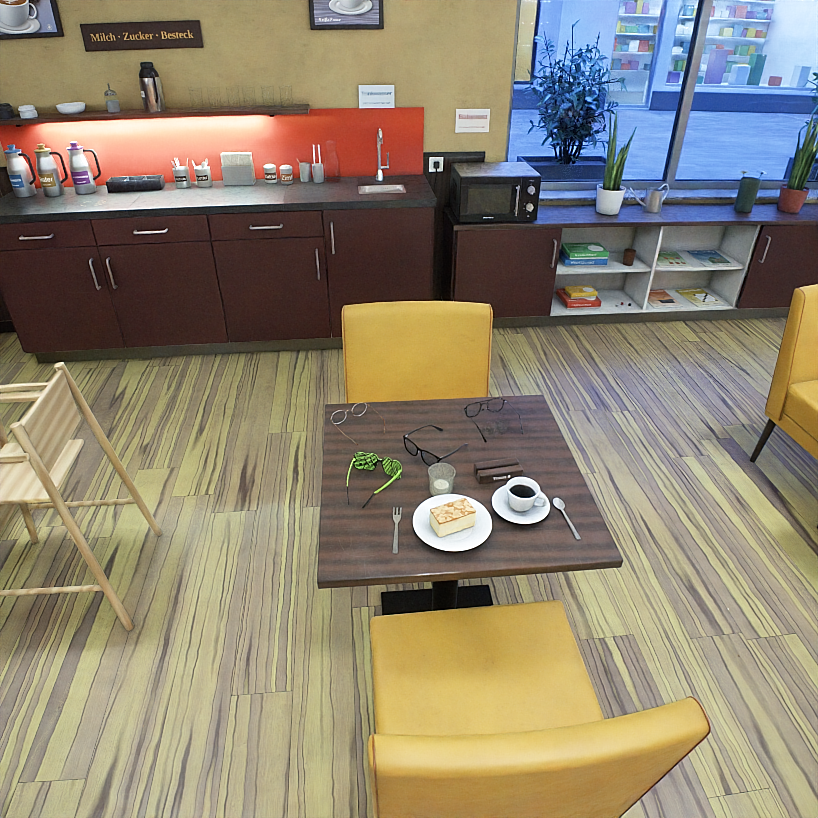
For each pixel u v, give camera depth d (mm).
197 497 2619
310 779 1664
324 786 1649
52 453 1805
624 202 3873
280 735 1767
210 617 2109
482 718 1348
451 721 1342
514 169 3481
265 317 3473
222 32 3116
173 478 2721
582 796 1054
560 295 4037
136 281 3270
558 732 938
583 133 5428
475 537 1414
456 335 2266
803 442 2487
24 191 3259
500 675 1437
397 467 1644
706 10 3424
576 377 3463
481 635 1529
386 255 3343
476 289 3701
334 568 1352
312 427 3050
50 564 2295
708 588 2220
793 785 1635
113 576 2253
